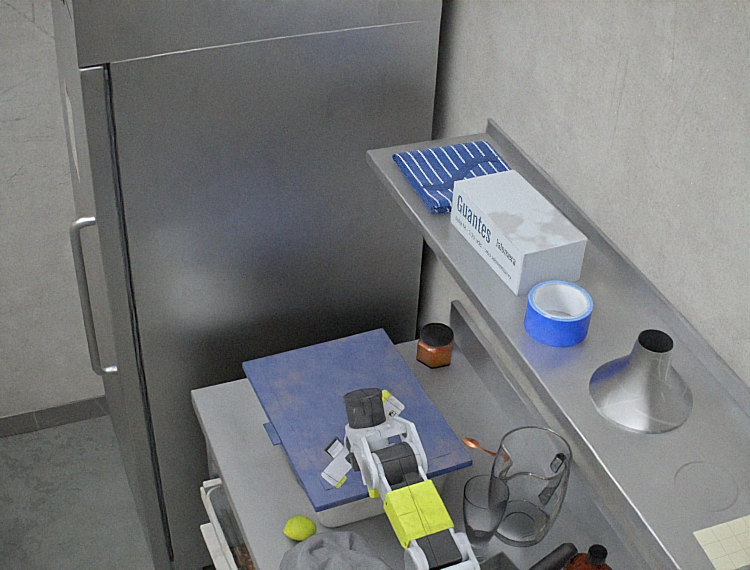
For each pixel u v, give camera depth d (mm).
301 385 1999
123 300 2070
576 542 1856
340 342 2111
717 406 1378
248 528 1850
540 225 1574
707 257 1411
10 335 2988
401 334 2432
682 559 1160
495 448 2046
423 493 1355
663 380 1335
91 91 1775
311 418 1928
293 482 1948
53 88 2591
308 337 2324
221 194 2012
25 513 2948
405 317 2405
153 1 1719
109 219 1946
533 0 1717
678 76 1386
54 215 2815
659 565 1680
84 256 2659
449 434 1913
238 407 2105
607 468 1279
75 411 3249
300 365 2046
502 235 1555
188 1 1745
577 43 1617
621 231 1613
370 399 1432
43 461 3126
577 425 1340
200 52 1814
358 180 2122
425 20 1957
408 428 1412
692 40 1337
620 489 1252
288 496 1919
